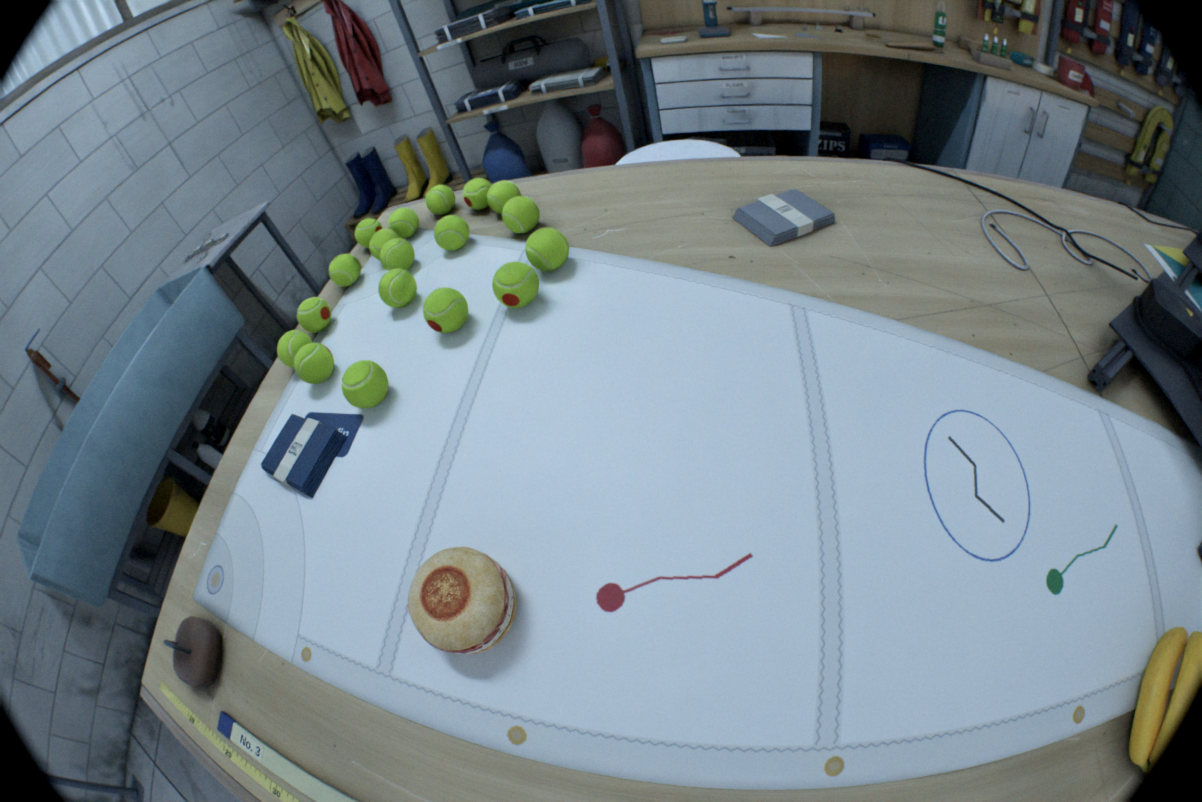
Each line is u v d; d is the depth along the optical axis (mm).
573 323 582
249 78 1634
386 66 1938
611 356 533
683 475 423
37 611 665
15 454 702
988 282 475
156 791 734
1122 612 196
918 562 314
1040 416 347
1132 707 135
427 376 584
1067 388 352
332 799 266
